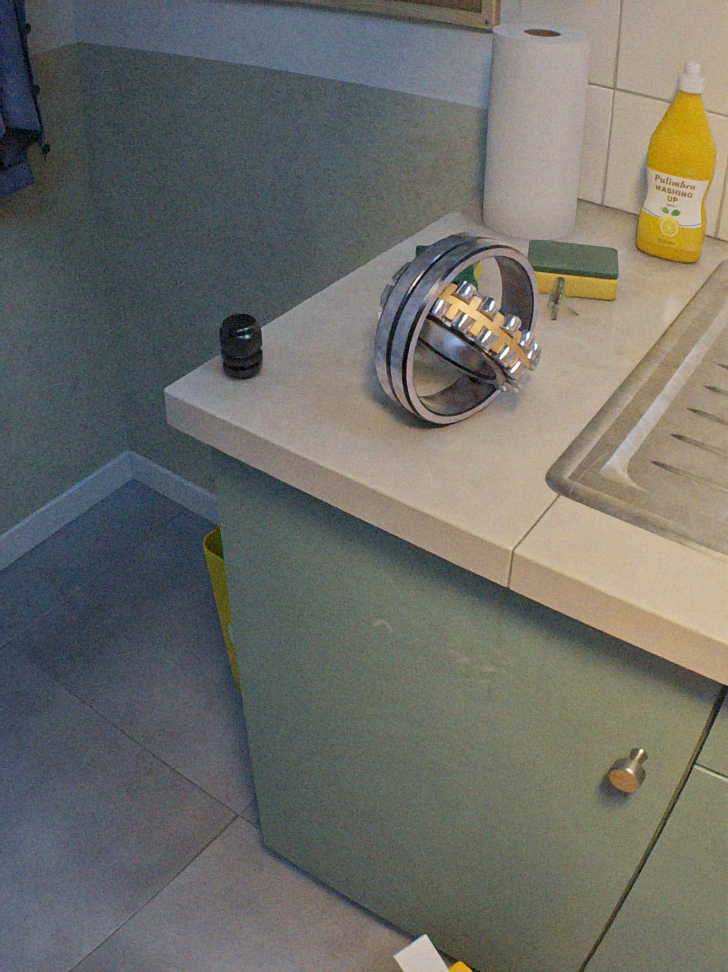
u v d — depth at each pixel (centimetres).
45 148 145.3
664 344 86.0
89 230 181.7
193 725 156.9
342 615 86.5
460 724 83.3
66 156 170.5
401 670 84.9
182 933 121.9
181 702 161.2
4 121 137.2
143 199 170.2
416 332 67.8
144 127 161.4
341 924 124.3
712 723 66.9
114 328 194.4
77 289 184.2
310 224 147.8
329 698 94.9
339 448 73.6
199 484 200.6
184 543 196.8
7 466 182.8
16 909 122.4
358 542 80.1
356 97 131.4
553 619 69.9
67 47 161.3
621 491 68.4
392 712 89.1
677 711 66.2
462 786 88.0
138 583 186.5
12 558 189.7
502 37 96.6
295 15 131.1
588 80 108.7
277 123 142.5
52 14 155.7
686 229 99.2
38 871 129.2
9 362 175.3
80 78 166.2
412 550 76.3
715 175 104.2
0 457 180.5
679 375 82.1
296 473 74.5
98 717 157.4
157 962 117.1
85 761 149.0
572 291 94.3
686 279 98.4
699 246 100.5
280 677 99.1
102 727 155.6
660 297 94.8
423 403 75.9
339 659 90.3
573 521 66.1
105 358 197.0
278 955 119.4
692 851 72.0
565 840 82.1
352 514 72.6
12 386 177.8
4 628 174.5
